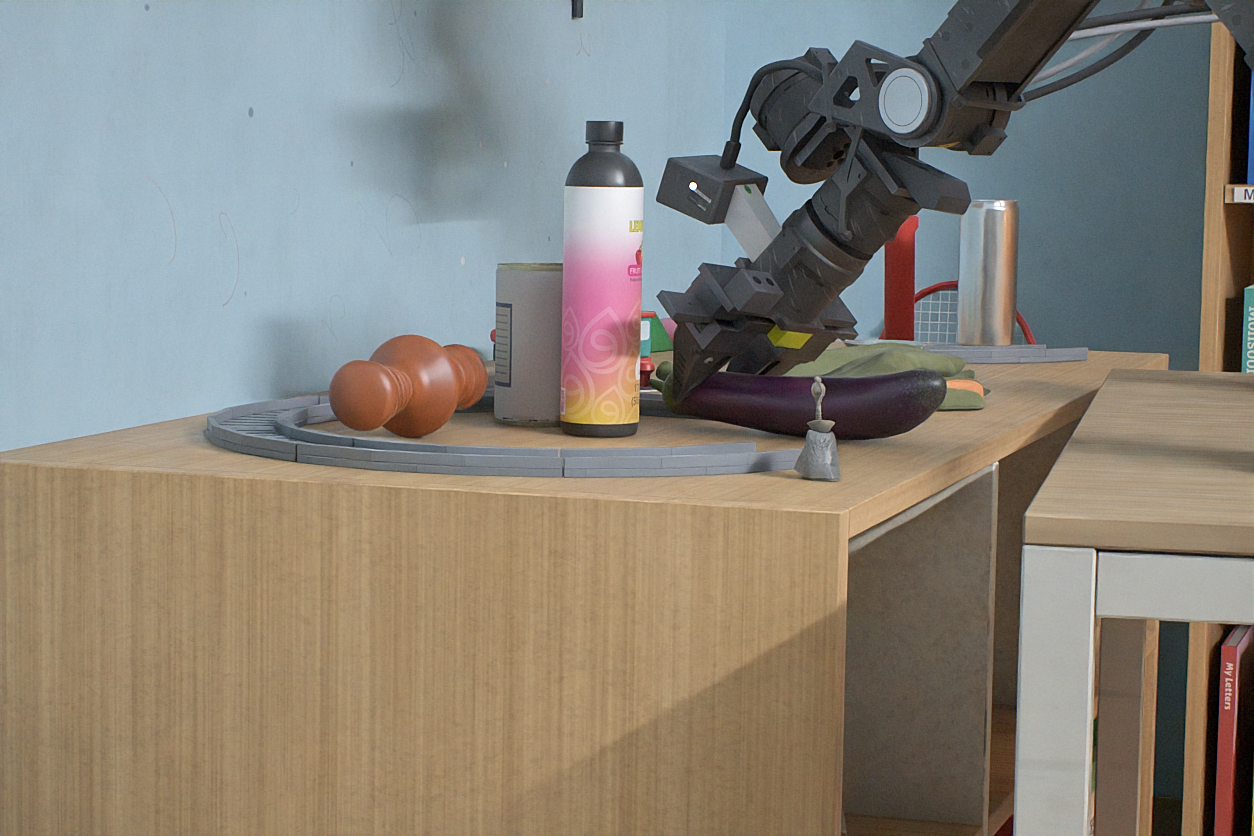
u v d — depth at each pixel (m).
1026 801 1.399
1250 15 1.603
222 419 1.894
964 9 1.747
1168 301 3.058
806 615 1.538
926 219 3.134
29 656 1.694
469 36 2.454
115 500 1.666
